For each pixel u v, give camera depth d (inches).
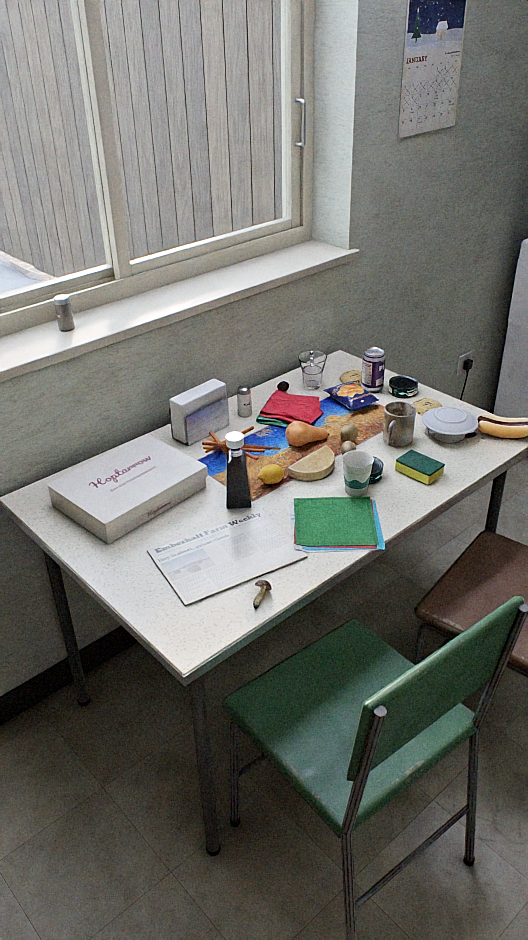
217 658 56.65
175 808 77.78
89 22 68.78
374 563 108.28
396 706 48.97
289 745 61.62
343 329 99.54
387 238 98.10
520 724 85.26
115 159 75.82
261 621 58.98
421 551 110.21
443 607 74.17
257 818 76.68
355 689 66.15
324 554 65.39
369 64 84.14
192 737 84.81
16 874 72.52
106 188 76.79
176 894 70.64
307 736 62.29
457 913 68.69
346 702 65.03
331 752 60.99
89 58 70.41
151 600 61.18
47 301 76.79
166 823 76.45
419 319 110.12
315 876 71.73
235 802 73.68
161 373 82.02
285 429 82.66
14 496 73.51
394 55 86.09
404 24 85.22
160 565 64.32
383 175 92.84
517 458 78.02
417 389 89.63
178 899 70.26
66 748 83.99
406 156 94.23
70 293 79.81
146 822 76.59
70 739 84.95
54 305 77.31
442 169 99.92
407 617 99.35
